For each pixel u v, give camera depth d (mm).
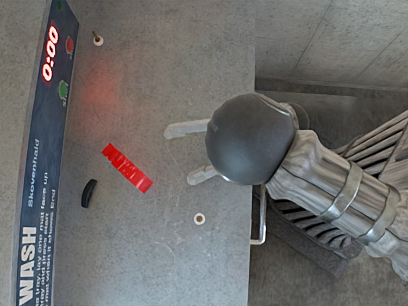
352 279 1700
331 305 1681
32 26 704
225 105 397
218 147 387
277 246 1734
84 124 895
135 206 860
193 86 908
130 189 867
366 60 1562
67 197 865
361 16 1231
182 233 848
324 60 1601
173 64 918
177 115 896
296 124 625
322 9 1217
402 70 1618
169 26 937
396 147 692
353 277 1702
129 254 841
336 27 1322
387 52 1467
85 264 838
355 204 377
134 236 848
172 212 857
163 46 927
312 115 1841
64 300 824
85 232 851
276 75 1803
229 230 848
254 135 370
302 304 1685
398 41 1368
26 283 685
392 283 1691
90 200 864
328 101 1852
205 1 948
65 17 827
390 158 688
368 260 1714
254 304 1689
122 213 858
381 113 1839
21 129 668
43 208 770
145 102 902
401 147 645
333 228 1336
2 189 649
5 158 659
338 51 1506
